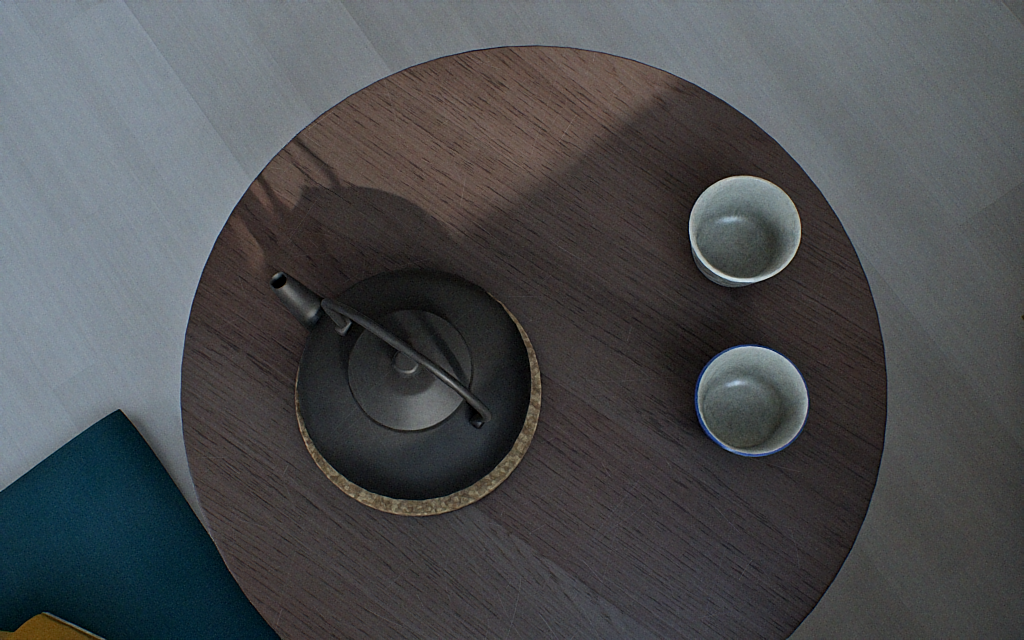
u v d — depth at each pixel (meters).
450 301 0.935
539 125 1.049
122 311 1.429
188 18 1.498
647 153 1.044
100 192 1.456
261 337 1.014
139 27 1.495
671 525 0.985
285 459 0.995
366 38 1.493
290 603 0.974
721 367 0.964
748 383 0.989
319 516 0.986
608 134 1.048
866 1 1.500
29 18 1.497
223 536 0.984
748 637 0.968
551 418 1.001
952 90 1.479
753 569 0.978
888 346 1.420
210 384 1.007
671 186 1.039
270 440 0.998
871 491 0.990
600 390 1.006
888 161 1.462
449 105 1.053
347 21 1.497
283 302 0.942
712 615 0.972
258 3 1.501
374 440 0.912
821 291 1.021
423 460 0.913
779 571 0.978
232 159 1.464
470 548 0.981
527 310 1.018
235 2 1.502
